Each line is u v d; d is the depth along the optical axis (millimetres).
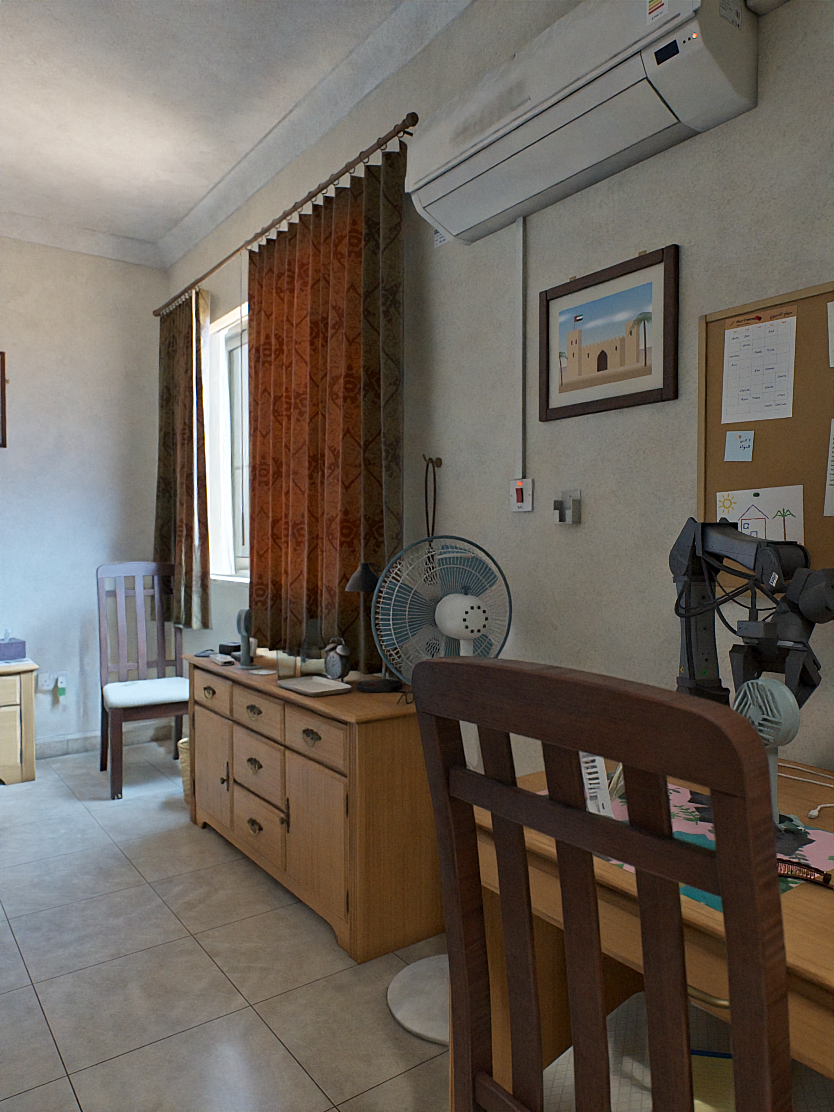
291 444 2953
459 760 908
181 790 3623
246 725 2779
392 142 2604
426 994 1936
